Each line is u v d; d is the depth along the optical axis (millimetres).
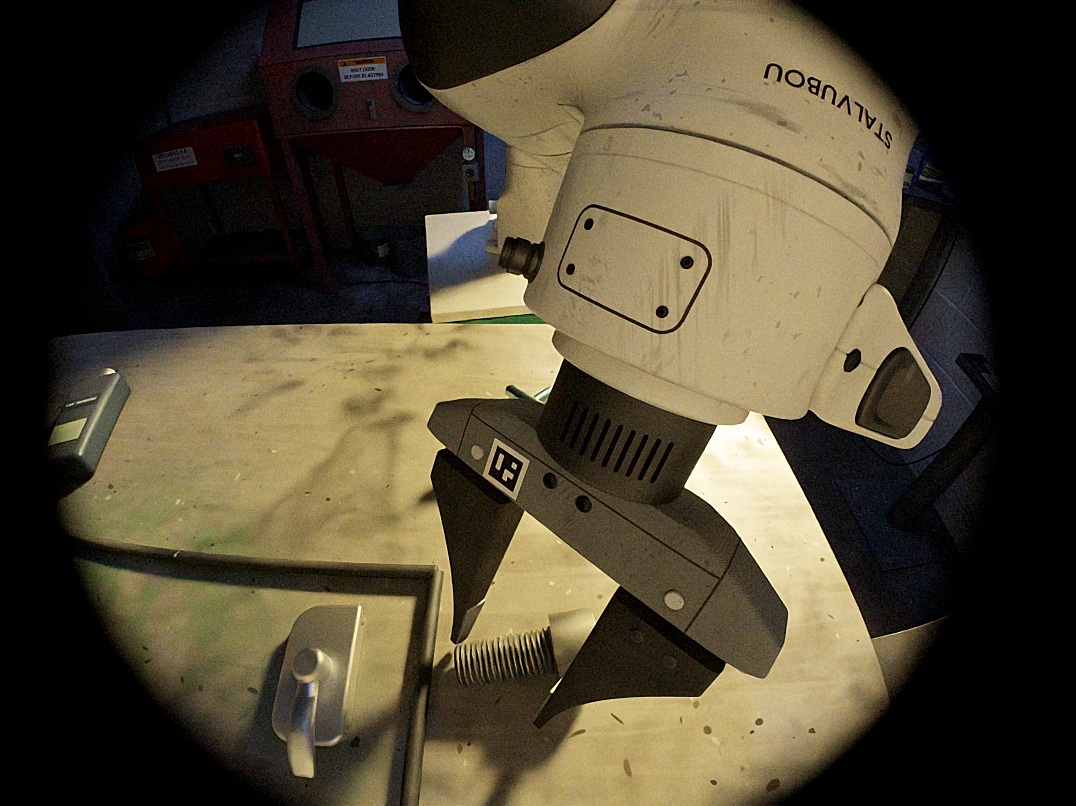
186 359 365
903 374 102
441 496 173
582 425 115
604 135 89
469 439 157
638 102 82
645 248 82
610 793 153
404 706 177
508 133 147
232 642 193
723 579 108
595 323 90
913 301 1316
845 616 203
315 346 378
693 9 74
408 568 219
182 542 232
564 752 165
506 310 575
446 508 172
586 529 130
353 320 2073
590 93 102
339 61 1510
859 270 79
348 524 246
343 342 382
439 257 684
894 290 1467
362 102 1624
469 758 163
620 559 124
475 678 176
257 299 2242
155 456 280
